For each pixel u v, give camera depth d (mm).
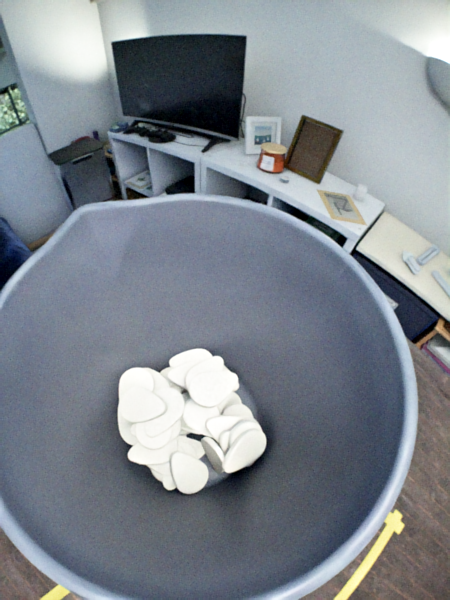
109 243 241
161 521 223
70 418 258
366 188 830
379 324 166
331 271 198
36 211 1758
